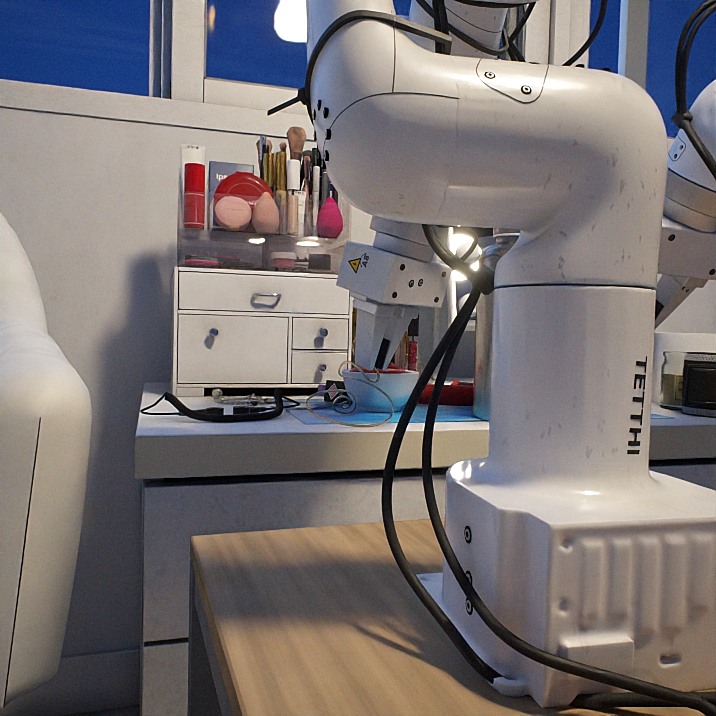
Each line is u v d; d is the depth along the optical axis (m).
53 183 1.057
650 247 0.318
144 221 1.099
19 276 0.683
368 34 0.307
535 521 0.278
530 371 0.323
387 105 0.294
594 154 0.307
